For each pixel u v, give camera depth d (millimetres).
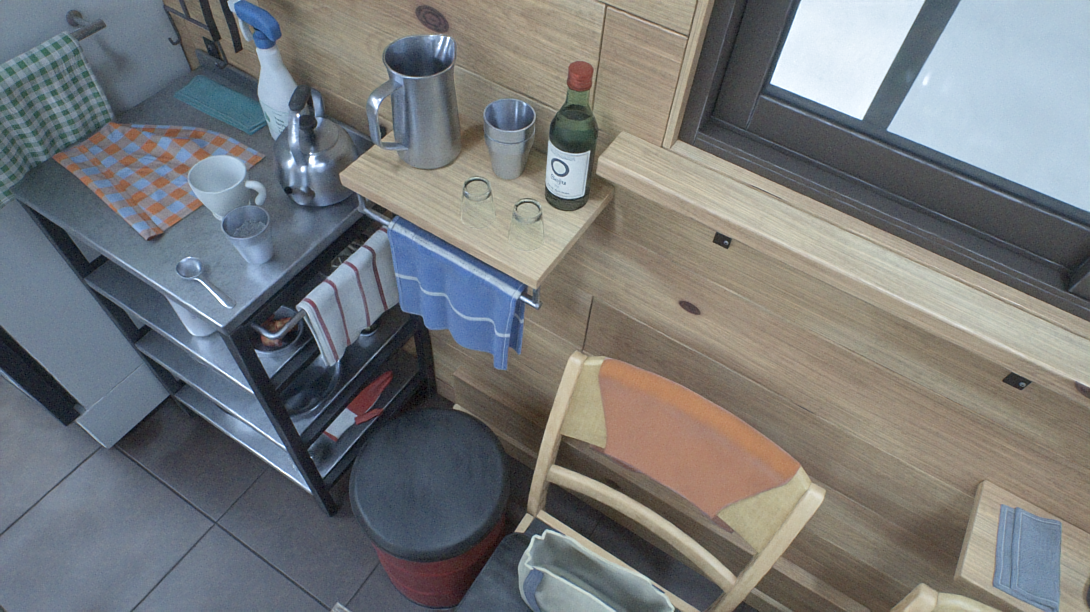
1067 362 760
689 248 1032
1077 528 987
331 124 1181
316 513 1760
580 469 1722
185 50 1441
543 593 1142
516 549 1326
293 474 1671
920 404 993
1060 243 794
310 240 1169
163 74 1425
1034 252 818
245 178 1139
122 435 1809
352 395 1542
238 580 1655
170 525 1720
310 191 1163
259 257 1115
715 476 1091
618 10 825
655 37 821
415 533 1300
